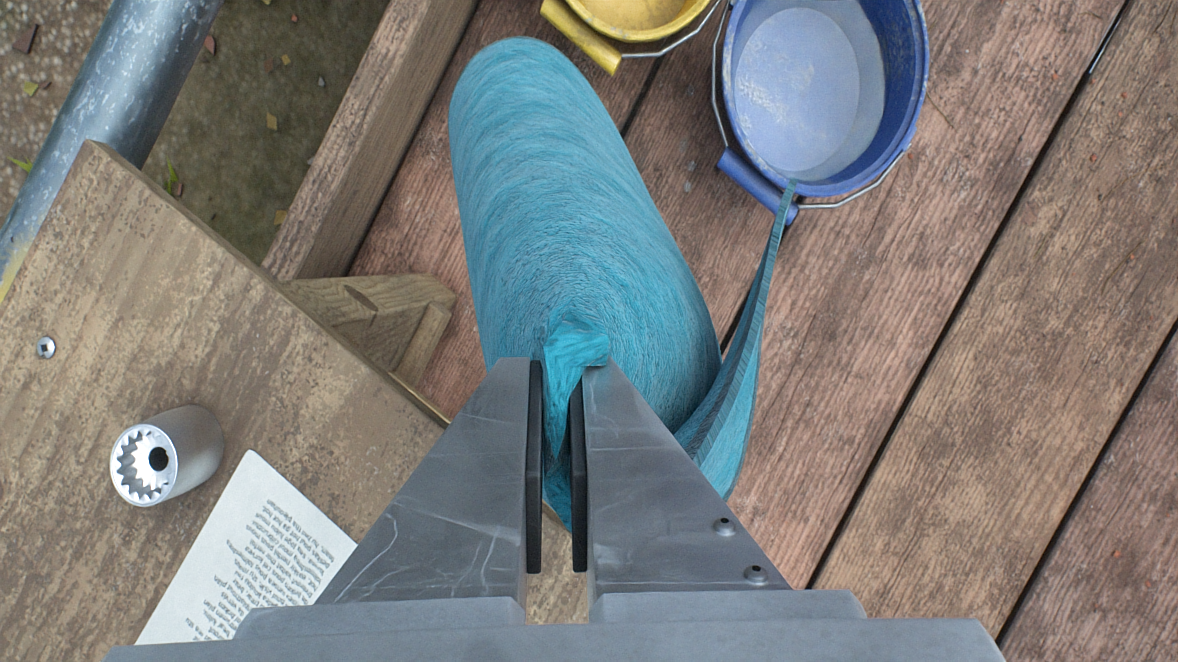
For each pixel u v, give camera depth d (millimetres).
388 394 468
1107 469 1269
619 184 299
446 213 1262
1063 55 1246
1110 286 1259
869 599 1280
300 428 469
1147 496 1270
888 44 1134
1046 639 1280
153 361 468
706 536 112
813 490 1274
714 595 97
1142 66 1246
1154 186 1253
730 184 1257
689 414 250
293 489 470
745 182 1101
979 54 1247
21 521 472
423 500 119
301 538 471
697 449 179
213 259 466
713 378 284
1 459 471
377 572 106
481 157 318
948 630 78
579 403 146
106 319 467
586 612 472
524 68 392
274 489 470
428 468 126
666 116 1254
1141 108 1248
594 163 300
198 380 468
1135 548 1273
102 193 465
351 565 107
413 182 1260
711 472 302
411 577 105
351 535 471
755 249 1261
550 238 207
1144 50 1245
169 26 586
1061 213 1255
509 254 218
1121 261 1257
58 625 474
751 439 1272
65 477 471
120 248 466
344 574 106
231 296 466
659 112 1254
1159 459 1268
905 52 1097
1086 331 1261
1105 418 1266
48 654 475
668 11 1241
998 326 1262
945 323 1289
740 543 111
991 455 1270
